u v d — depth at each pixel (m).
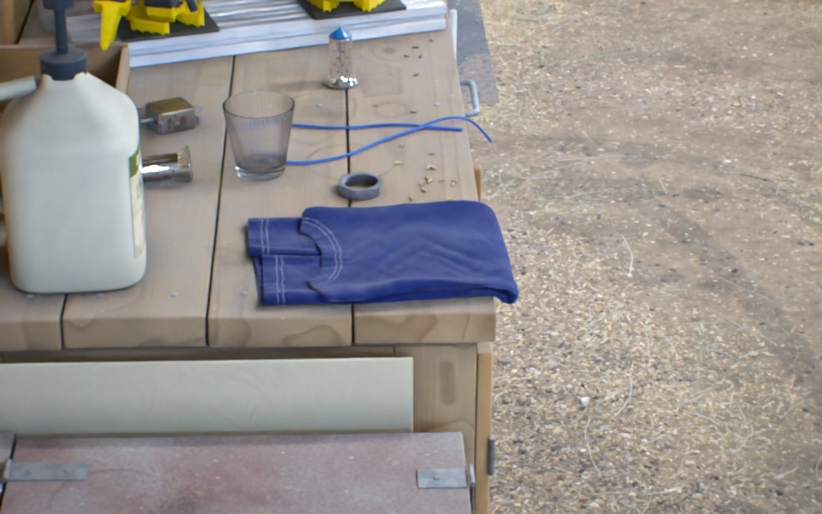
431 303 2.160
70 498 2.033
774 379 3.787
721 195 4.505
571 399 3.721
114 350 2.156
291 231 2.300
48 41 2.842
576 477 3.489
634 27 5.445
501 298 2.174
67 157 2.093
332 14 2.813
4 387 2.128
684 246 4.281
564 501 3.423
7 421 2.148
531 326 3.966
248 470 2.082
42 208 2.117
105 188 2.116
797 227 4.366
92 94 2.116
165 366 2.125
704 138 4.785
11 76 2.565
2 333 2.124
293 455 2.108
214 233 2.313
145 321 2.130
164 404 2.147
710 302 4.058
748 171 4.620
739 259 4.229
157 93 2.674
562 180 4.570
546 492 3.447
